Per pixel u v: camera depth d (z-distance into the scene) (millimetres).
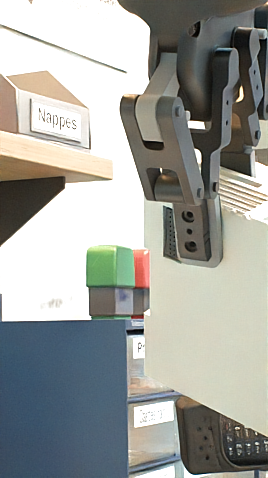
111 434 999
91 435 1007
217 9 492
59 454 1020
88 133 967
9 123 882
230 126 534
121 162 1353
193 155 511
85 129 963
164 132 493
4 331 1051
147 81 1426
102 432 1003
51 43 1218
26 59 1171
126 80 1374
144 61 1421
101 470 1001
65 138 933
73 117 944
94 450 1005
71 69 1255
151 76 510
